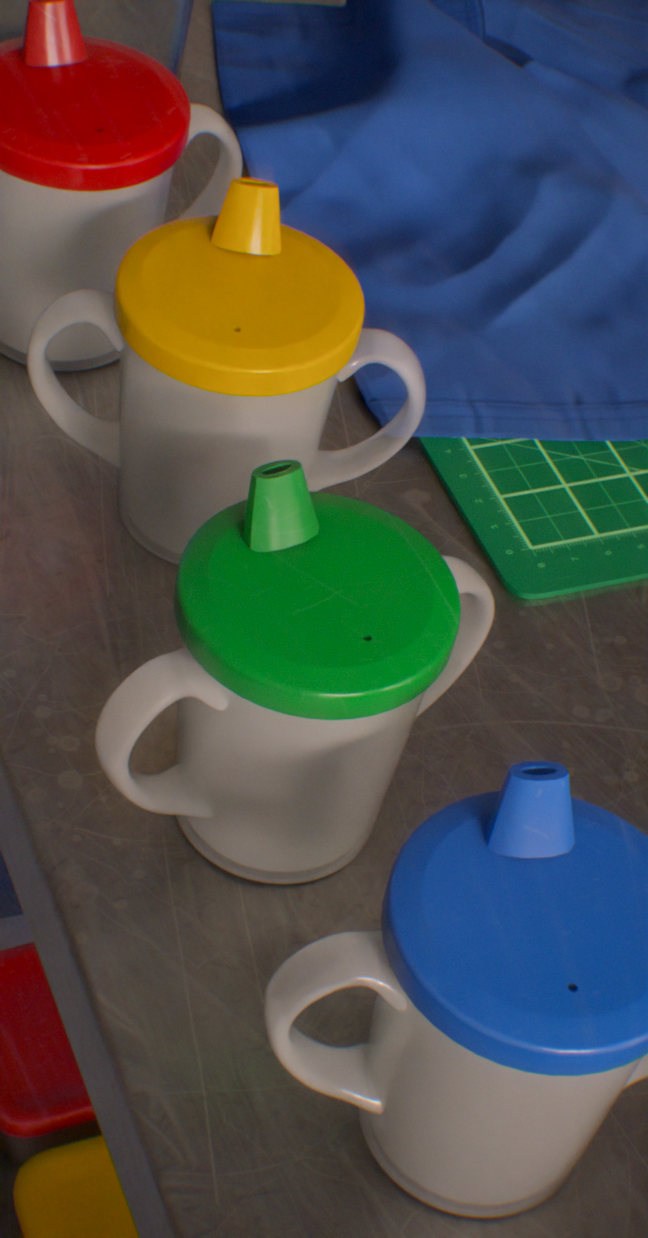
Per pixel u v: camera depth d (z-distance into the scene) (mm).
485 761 659
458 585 710
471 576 714
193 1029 580
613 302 810
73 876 608
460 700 675
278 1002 589
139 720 651
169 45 906
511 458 753
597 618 709
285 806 636
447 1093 577
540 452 758
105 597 684
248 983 592
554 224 826
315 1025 586
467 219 836
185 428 744
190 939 599
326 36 924
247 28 920
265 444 744
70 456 726
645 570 724
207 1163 553
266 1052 578
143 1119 559
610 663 696
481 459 751
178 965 593
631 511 743
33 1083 1225
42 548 695
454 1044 588
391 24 867
